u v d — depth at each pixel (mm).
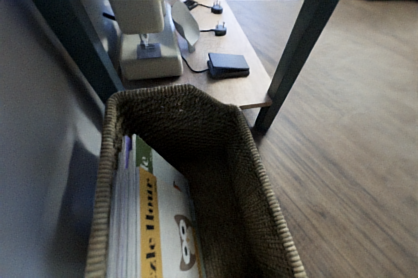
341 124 713
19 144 207
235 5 1219
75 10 249
